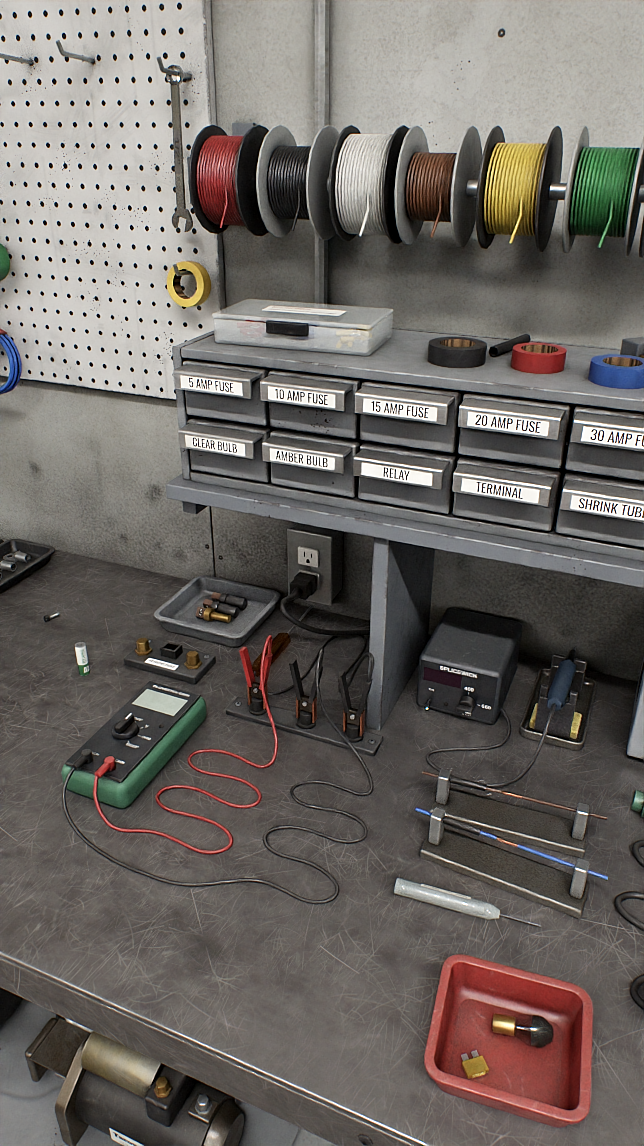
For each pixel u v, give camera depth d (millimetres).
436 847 879
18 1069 1358
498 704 1058
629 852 889
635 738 992
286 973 761
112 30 1040
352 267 1071
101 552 1483
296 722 1068
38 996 787
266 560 1338
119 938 794
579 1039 678
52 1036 1296
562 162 923
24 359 1332
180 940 792
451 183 837
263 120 1033
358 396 850
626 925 808
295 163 892
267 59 1000
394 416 844
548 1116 621
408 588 1056
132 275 1184
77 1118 1244
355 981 754
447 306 1044
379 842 900
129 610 1328
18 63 1110
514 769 1003
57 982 758
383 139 855
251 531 1324
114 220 1157
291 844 898
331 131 897
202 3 983
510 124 927
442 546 897
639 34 845
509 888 838
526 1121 649
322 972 762
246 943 789
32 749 1033
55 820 928
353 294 1086
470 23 899
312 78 989
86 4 1038
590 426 770
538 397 805
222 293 1148
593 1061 690
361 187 857
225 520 1337
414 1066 686
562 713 1019
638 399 770
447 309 1046
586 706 1103
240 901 832
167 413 1290
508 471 846
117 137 1100
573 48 872
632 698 1127
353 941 791
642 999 732
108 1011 744
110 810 941
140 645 1186
